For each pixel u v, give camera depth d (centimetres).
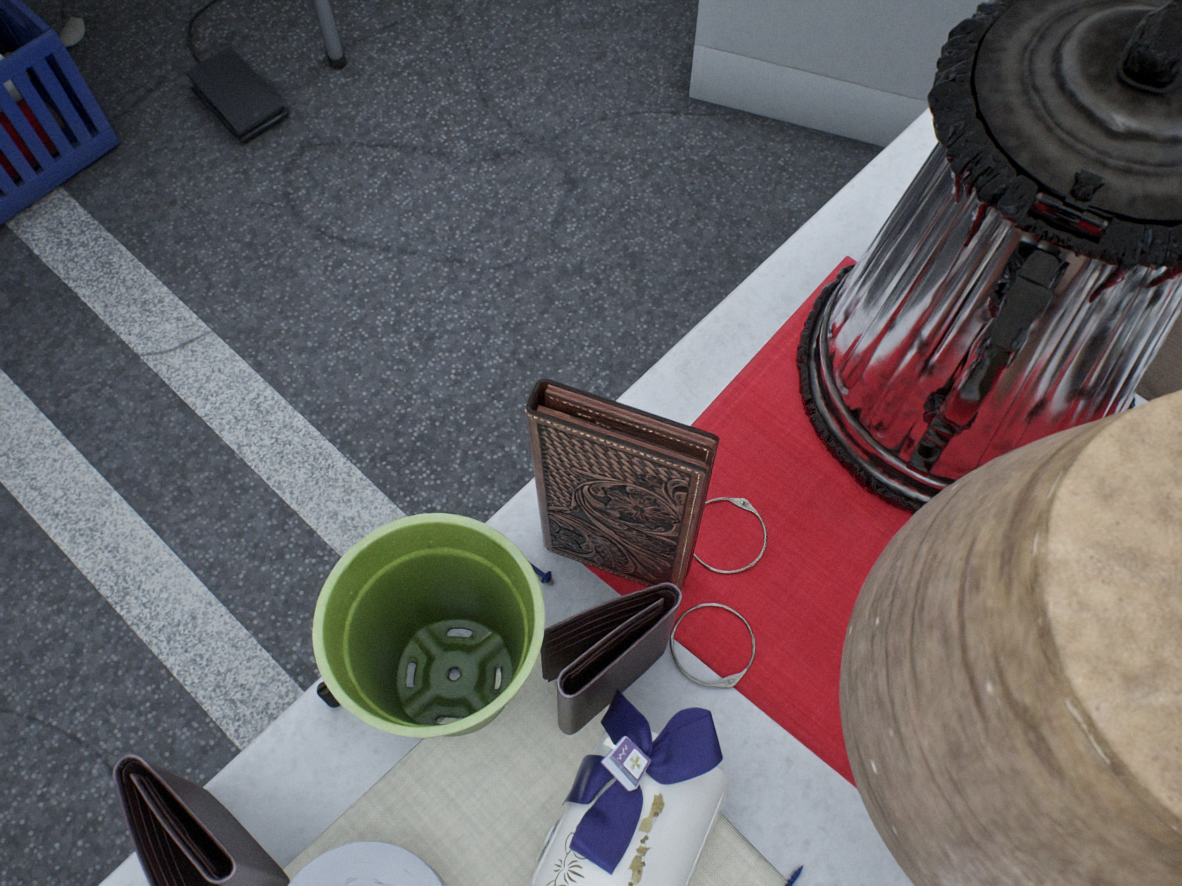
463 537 60.0
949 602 38.7
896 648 41.4
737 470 72.4
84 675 141.7
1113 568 34.0
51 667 142.1
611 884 54.5
